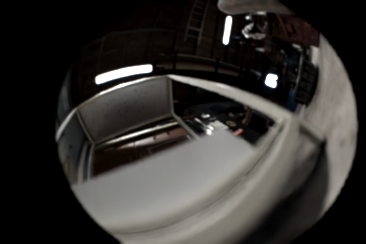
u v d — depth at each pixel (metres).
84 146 0.733
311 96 0.349
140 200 0.074
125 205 0.057
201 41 1.928
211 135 0.195
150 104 0.688
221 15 1.410
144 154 0.562
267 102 0.208
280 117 0.184
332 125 0.080
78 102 0.637
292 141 0.092
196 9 0.982
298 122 0.148
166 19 0.953
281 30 0.599
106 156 0.426
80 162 0.443
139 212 0.058
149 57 1.416
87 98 0.853
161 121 1.956
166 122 1.949
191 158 0.146
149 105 0.687
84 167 0.486
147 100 0.653
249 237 0.066
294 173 0.185
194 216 0.231
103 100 0.389
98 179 0.066
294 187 0.126
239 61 3.219
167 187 0.100
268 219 0.095
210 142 0.179
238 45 2.581
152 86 0.619
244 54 3.098
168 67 1.651
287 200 0.107
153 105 0.711
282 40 0.768
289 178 0.194
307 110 0.430
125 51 1.015
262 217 0.123
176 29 1.327
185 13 1.004
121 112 0.544
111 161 0.415
